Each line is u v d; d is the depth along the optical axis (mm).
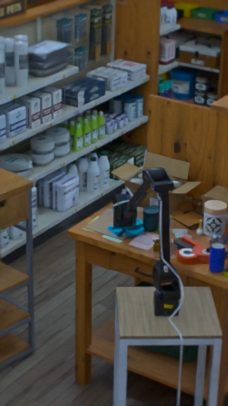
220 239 4212
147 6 6507
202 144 4525
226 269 4016
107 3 6589
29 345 4872
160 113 4595
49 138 5955
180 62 8107
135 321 3714
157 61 6626
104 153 6420
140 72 6613
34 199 5802
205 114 4455
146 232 4310
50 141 5913
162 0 8428
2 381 4691
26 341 5016
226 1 8124
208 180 4581
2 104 5590
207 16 8057
